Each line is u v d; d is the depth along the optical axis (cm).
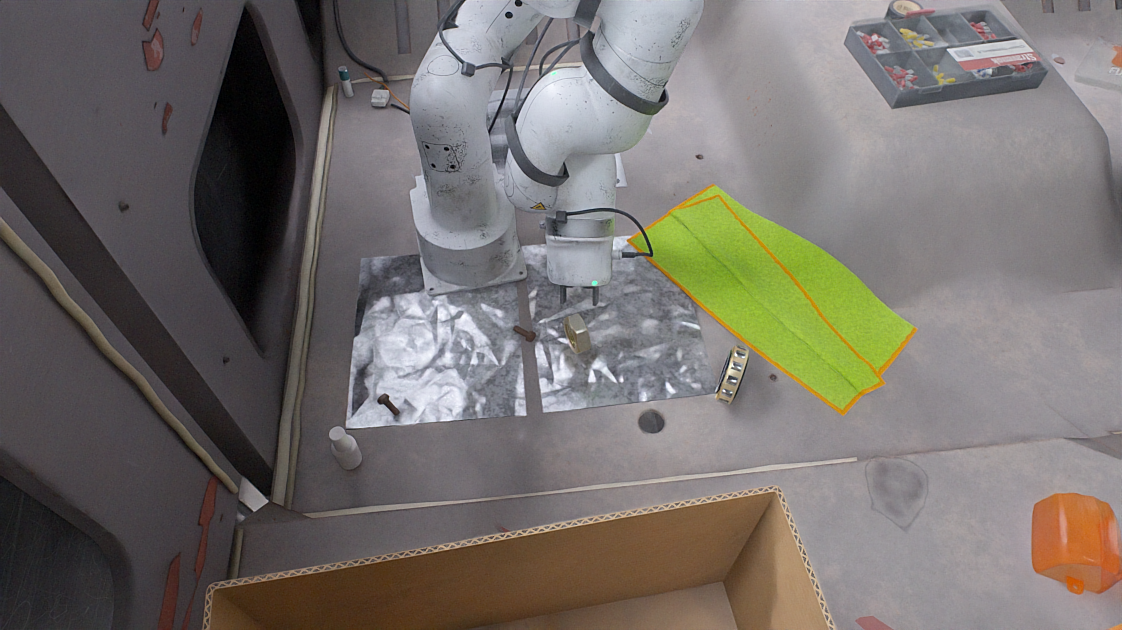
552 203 77.4
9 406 37.9
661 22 60.1
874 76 92.9
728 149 106.6
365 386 83.6
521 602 56.3
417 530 65.5
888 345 86.2
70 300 43.3
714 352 86.2
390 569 45.6
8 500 52.7
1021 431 79.5
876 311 88.8
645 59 63.0
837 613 60.8
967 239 89.4
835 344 86.2
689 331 87.8
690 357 85.5
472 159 78.5
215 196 96.2
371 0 119.5
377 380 84.1
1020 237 89.8
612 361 85.3
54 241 47.6
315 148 109.8
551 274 82.6
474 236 86.9
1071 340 86.6
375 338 87.6
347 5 119.2
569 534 46.1
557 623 60.2
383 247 97.4
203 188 92.9
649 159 106.3
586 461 78.0
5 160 42.2
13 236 38.5
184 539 56.1
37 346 40.7
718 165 105.4
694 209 99.6
